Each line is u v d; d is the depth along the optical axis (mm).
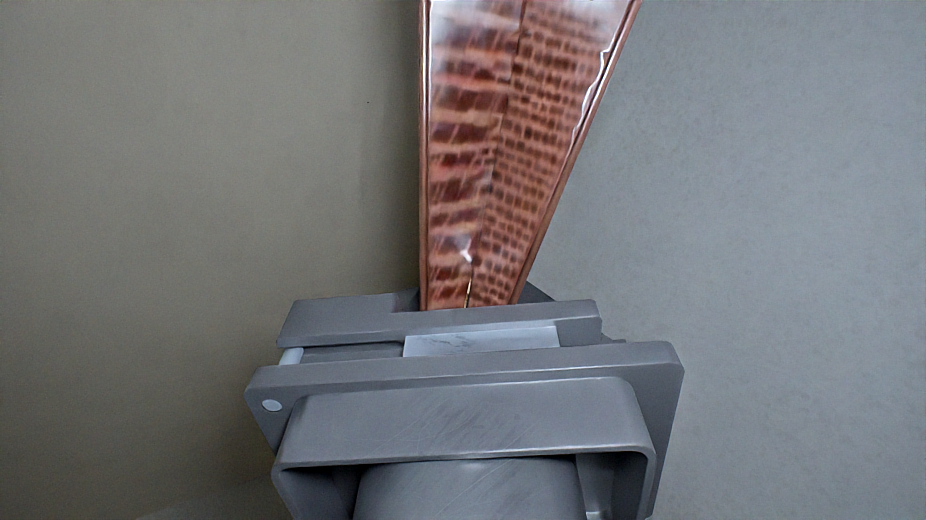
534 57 142
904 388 369
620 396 110
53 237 500
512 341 126
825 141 394
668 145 497
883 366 378
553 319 127
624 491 127
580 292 601
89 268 541
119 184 502
